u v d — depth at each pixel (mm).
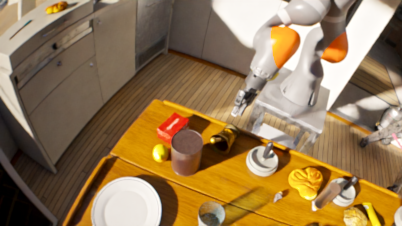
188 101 1936
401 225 933
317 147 2266
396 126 2176
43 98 751
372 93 3559
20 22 418
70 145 1224
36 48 527
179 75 2074
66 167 1139
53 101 853
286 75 1423
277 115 1225
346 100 3045
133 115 1615
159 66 2035
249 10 1886
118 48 1314
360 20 1828
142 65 1805
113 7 982
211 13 1920
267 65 740
